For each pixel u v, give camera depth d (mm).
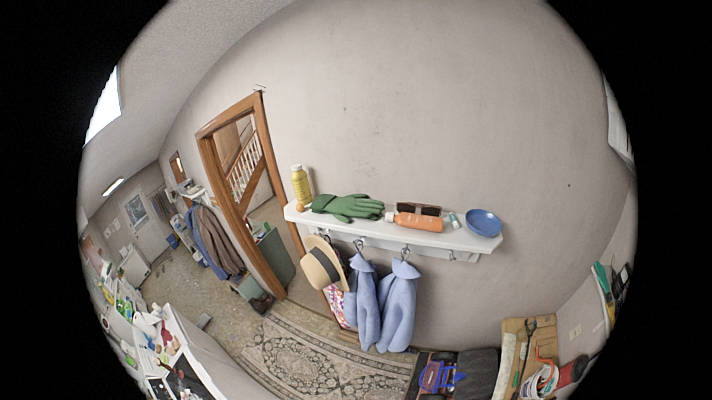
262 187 4362
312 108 493
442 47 267
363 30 301
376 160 518
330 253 669
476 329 824
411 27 259
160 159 2046
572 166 225
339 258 792
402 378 1075
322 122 510
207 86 573
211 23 169
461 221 460
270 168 691
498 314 674
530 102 233
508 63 206
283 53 398
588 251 252
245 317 1692
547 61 119
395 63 339
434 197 508
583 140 156
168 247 2951
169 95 447
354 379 1122
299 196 609
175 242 2918
